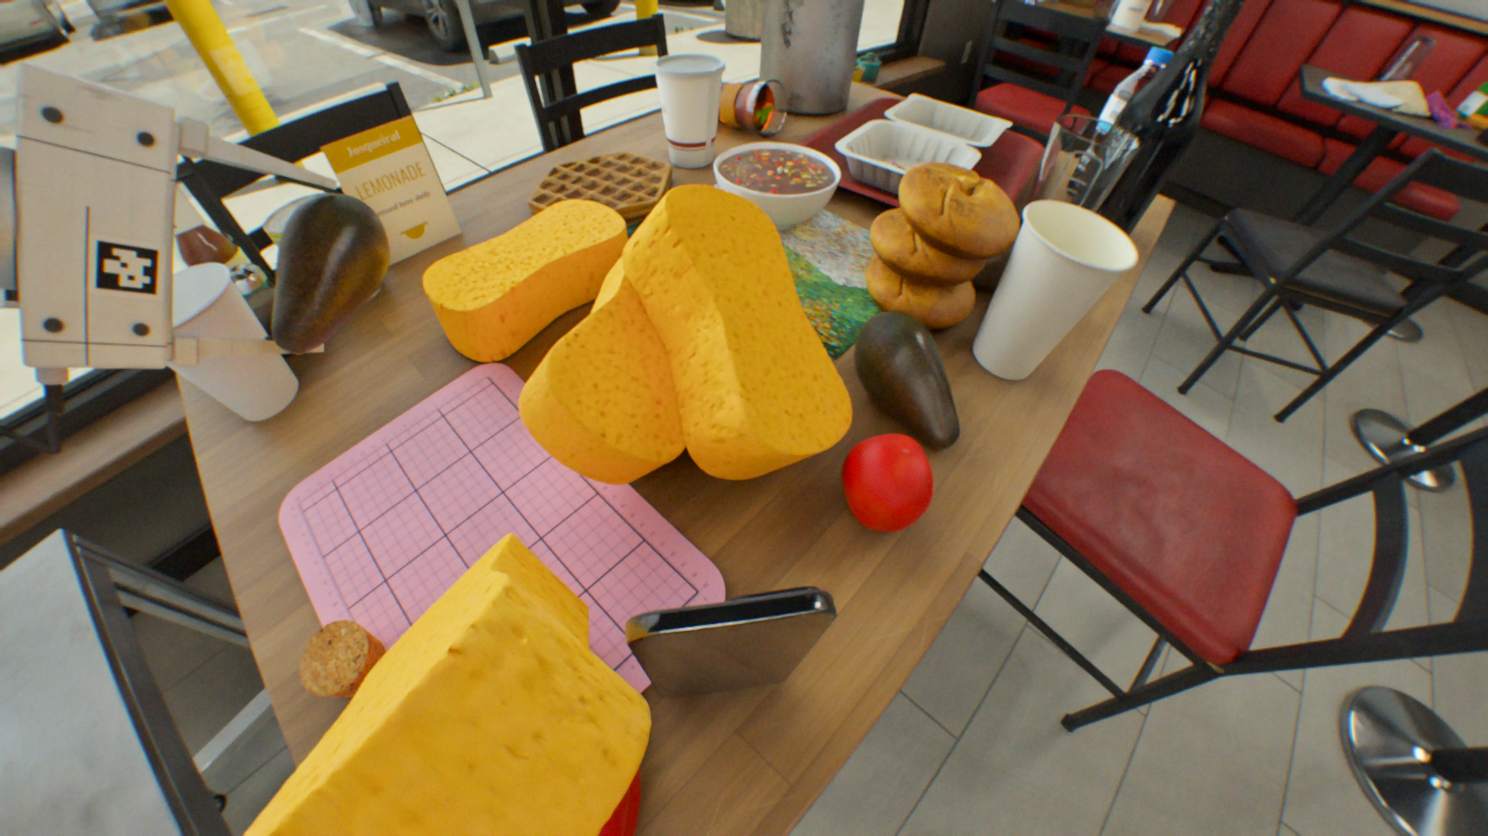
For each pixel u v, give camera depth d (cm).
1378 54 155.4
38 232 15.0
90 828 29.3
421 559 31.6
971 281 47.6
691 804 23.7
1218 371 146.1
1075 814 76.7
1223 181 200.2
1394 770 72.8
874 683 27.3
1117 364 147.3
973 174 38.4
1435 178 76.0
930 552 32.2
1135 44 151.1
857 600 30.4
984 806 78.7
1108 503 64.9
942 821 77.7
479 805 9.9
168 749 35.4
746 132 73.8
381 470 35.9
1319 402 137.8
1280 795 75.1
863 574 31.4
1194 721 84.5
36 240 15.0
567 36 93.4
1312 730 81.3
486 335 40.3
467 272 41.4
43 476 69.0
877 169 59.1
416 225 53.0
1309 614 95.9
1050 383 41.6
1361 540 106.8
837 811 79.6
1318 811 72.9
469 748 10.1
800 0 64.9
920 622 29.4
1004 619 99.8
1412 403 137.8
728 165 53.3
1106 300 49.3
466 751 10.0
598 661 14.1
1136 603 61.0
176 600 56.2
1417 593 97.1
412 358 43.7
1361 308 103.7
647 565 31.7
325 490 34.8
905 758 84.5
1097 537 62.6
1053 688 90.5
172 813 30.5
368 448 37.2
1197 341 155.3
